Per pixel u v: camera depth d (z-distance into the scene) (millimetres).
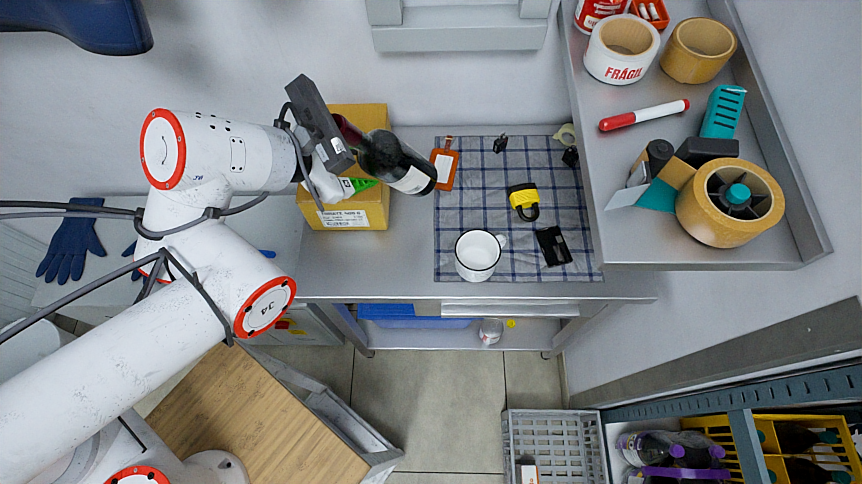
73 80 983
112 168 1304
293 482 769
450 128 1082
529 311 948
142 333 379
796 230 560
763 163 613
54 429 332
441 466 1577
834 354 568
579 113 662
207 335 415
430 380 1702
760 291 641
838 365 651
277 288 453
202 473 678
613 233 577
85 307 1273
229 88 999
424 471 1573
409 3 798
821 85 538
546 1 746
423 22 783
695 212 542
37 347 1716
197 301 410
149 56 918
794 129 579
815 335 545
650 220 583
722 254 559
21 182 1384
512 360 1722
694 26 677
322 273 935
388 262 940
